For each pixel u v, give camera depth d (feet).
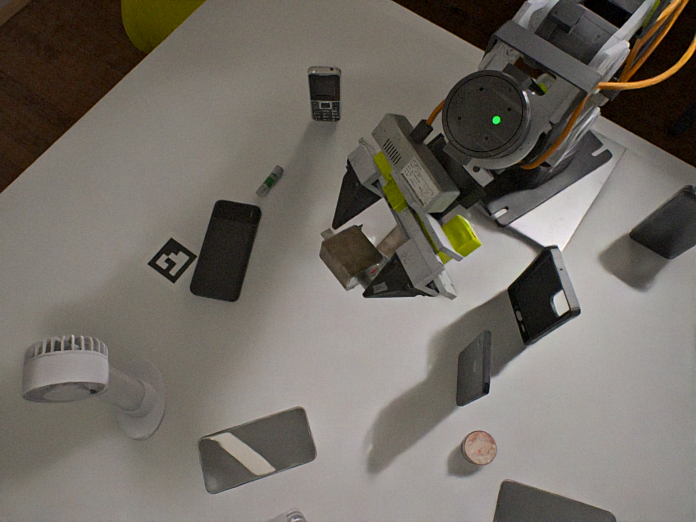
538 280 2.175
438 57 2.924
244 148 2.717
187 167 2.677
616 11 1.552
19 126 5.851
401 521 2.131
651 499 2.166
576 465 2.208
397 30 2.986
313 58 2.915
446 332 2.397
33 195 2.616
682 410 2.287
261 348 2.366
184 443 2.226
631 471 2.202
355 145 2.728
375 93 2.839
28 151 5.744
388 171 1.763
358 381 2.319
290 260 2.510
